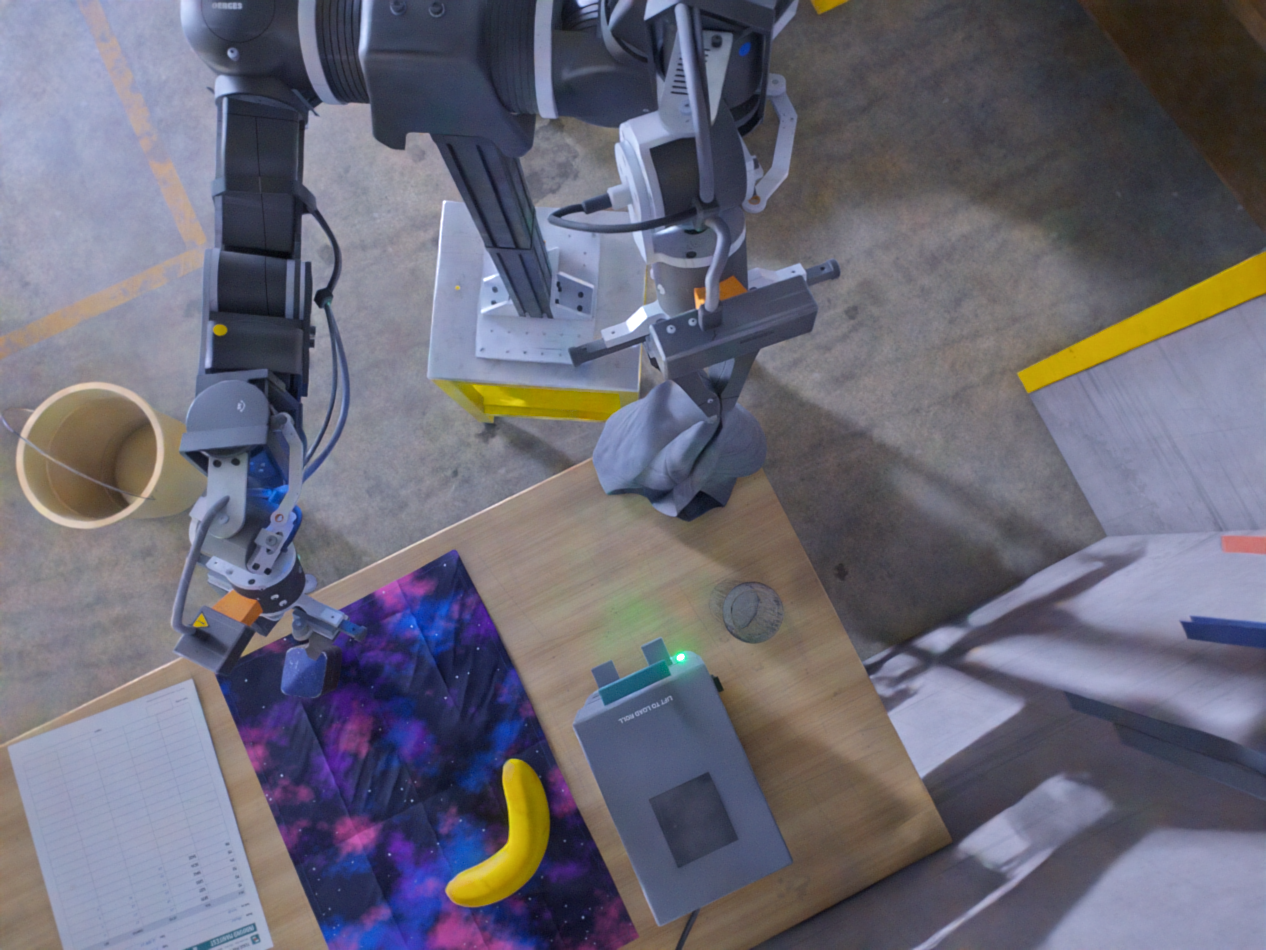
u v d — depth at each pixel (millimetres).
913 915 777
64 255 1885
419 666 880
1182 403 1407
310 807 864
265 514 611
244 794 867
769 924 852
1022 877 753
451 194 1903
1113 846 733
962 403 1849
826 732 874
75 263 1883
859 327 1868
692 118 382
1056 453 1836
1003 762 996
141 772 869
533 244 1079
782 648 884
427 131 730
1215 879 632
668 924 852
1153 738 739
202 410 618
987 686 1273
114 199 1901
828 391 1852
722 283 451
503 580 892
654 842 722
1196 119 1753
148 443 1819
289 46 654
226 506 599
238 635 642
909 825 864
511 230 1028
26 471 1573
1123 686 1041
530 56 651
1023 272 1883
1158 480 1562
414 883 856
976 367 1858
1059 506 1823
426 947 849
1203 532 1508
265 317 675
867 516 1820
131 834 861
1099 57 1942
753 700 878
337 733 872
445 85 656
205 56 654
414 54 622
